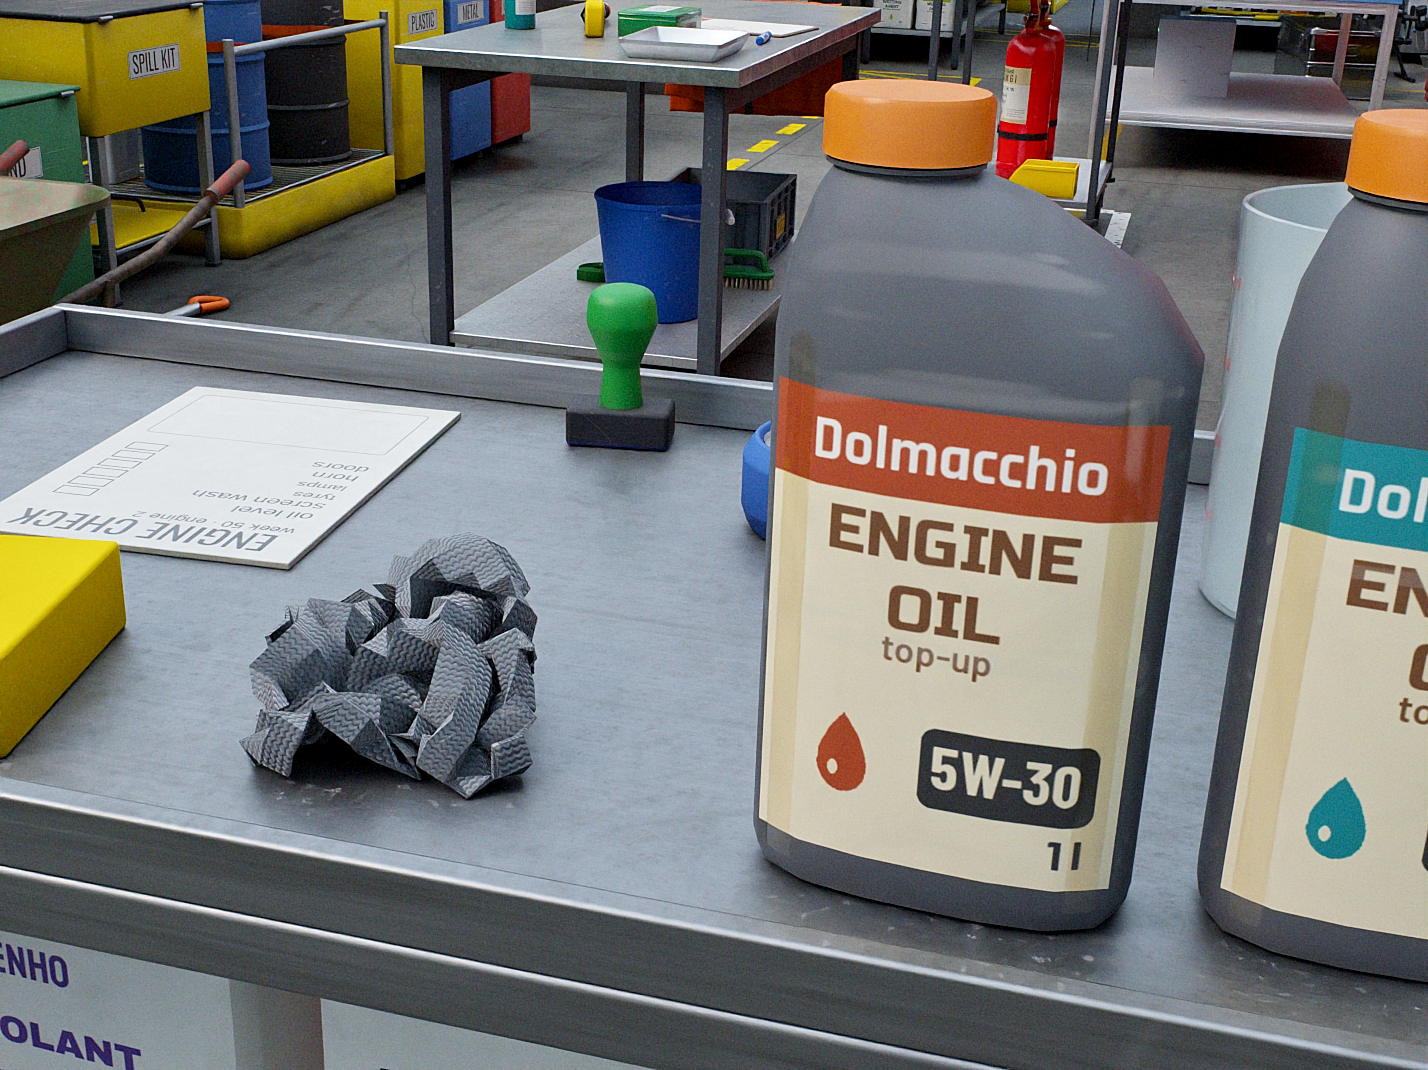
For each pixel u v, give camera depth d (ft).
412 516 2.548
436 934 1.554
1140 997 1.403
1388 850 1.521
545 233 18.387
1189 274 17.543
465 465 2.758
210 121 16.812
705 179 11.081
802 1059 1.492
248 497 2.567
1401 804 1.503
